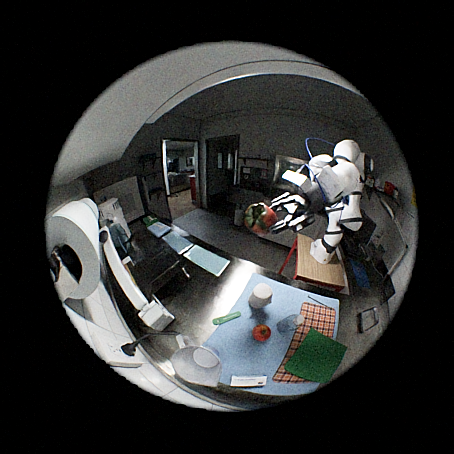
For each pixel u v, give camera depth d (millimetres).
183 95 54
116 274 210
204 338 245
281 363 136
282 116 1236
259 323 303
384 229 343
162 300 348
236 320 318
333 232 448
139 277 351
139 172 1464
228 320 312
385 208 216
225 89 768
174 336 227
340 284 372
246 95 922
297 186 192
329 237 478
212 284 456
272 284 458
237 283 467
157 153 1613
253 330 255
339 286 372
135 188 802
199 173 2867
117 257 245
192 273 498
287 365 118
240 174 2286
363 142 463
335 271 458
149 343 153
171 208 3368
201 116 1787
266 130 1556
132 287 223
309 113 922
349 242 660
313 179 213
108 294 193
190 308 345
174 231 789
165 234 749
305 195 215
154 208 2050
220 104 1269
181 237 731
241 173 2263
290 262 1652
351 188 163
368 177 538
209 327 286
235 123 1735
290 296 392
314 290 394
